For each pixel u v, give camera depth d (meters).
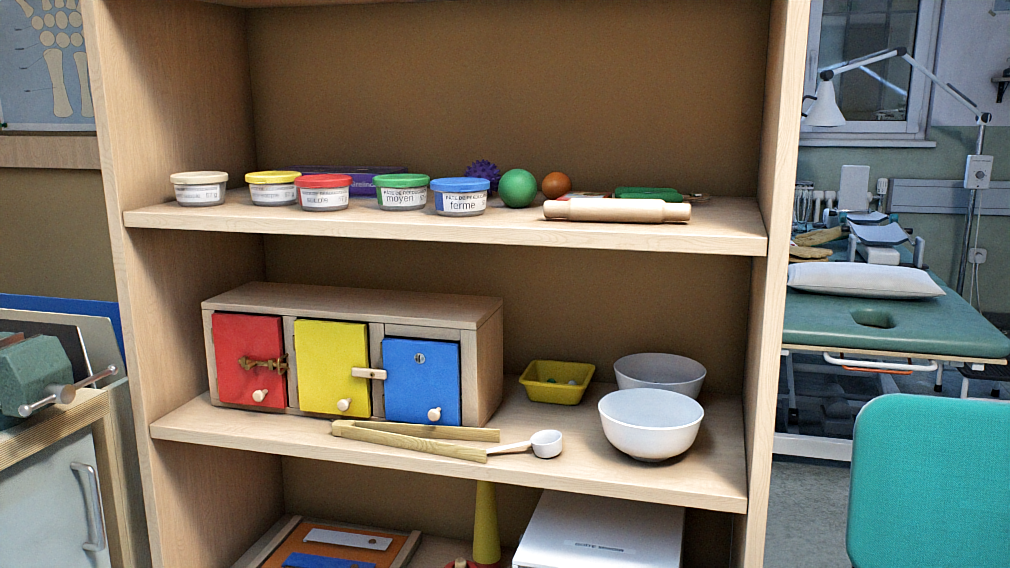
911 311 2.385
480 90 1.268
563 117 1.243
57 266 1.583
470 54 1.258
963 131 4.095
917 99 4.181
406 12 1.270
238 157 1.353
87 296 1.581
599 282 1.290
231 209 1.105
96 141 1.466
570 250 1.291
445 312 1.132
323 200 1.068
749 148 1.179
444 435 1.114
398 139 1.325
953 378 3.550
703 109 1.184
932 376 3.576
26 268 1.606
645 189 1.136
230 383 1.204
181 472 1.254
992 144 4.074
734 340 1.253
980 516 1.153
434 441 1.064
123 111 1.087
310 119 1.359
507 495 1.431
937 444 1.163
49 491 1.081
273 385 1.184
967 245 3.878
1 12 1.473
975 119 3.762
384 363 1.124
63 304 1.362
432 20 1.262
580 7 1.196
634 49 1.190
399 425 1.121
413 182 1.063
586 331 1.316
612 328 1.303
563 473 1.014
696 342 1.271
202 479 1.308
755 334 1.016
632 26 1.183
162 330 1.191
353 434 1.113
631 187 1.145
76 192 1.528
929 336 2.188
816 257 2.990
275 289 1.270
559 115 1.243
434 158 1.316
